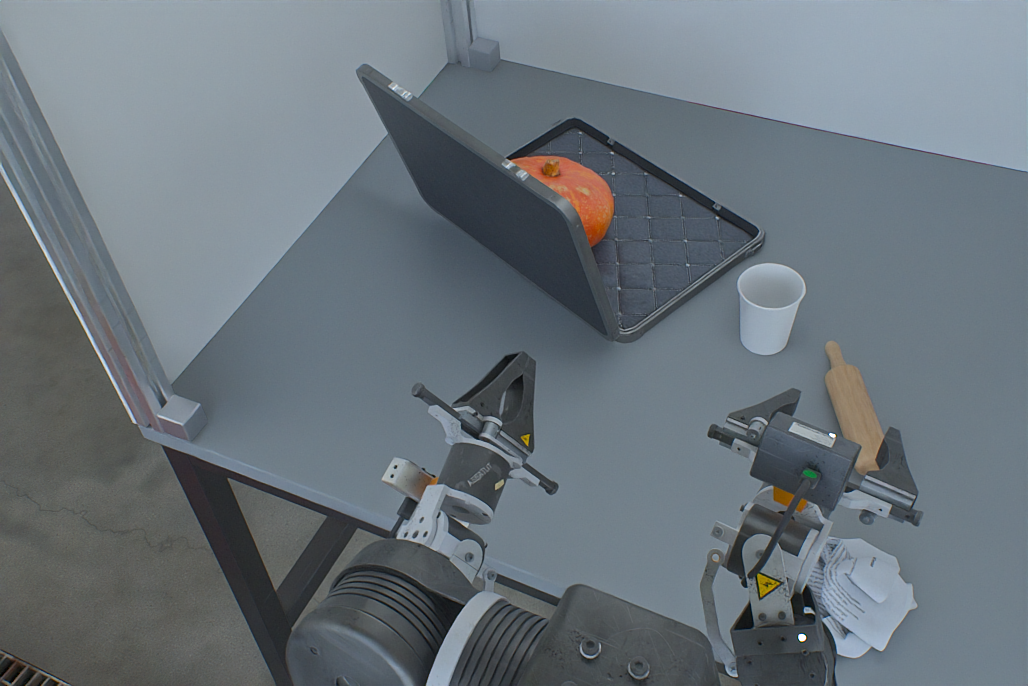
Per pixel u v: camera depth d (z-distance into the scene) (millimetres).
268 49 1468
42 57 1150
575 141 1750
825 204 1631
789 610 841
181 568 2184
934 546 1261
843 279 1532
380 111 1486
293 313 1555
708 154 1721
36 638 2110
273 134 1528
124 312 1302
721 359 1454
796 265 1555
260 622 1798
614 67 1825
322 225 1670
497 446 1002
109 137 1260
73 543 2238
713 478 1335
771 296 1461
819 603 1203
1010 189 1625
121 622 2118
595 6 1761
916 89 1628
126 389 1384
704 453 1359
